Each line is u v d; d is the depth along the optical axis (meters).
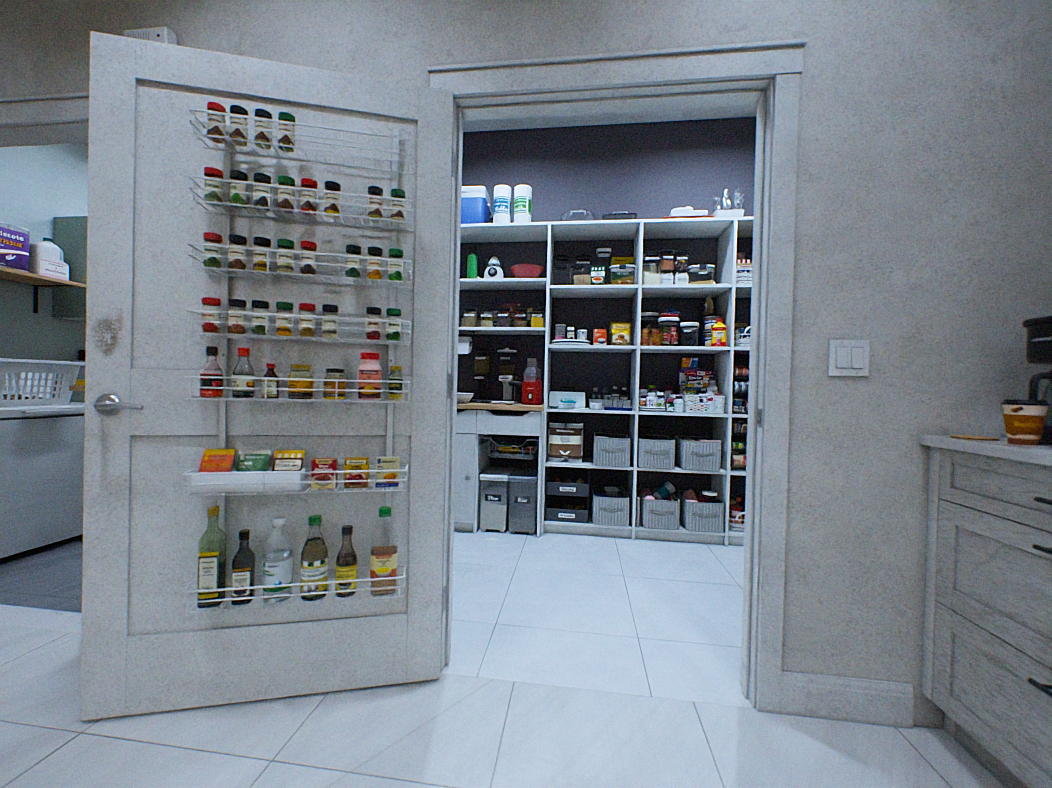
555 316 3.439
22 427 2.458
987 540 1.180
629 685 1.543
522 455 3.082
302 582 1.356
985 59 1.346
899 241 1.381
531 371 3.447
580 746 1.276
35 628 1.803
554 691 1.504
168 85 1.342
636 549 2.853
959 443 1.230
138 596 1.345
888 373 1.387
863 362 1.391
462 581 2.327
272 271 1.411
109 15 1.749
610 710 1.422
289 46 1.648
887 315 1.387
